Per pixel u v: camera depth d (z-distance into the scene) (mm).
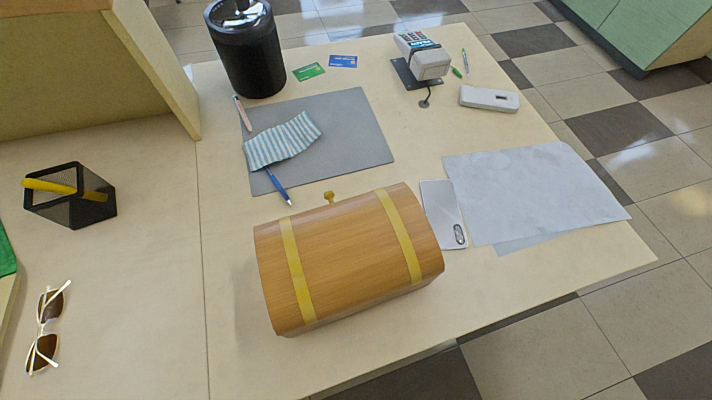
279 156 664
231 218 613
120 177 648
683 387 1154
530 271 589
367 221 482
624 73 2094
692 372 1181
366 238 466
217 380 474
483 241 615
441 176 692
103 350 488
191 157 683
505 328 1220
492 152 735
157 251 572
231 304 531
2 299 503
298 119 725
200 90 791
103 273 547
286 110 764
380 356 502
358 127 748
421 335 522
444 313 542
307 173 672
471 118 790
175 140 705
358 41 931
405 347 511
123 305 522
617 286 1333
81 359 481
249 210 624
